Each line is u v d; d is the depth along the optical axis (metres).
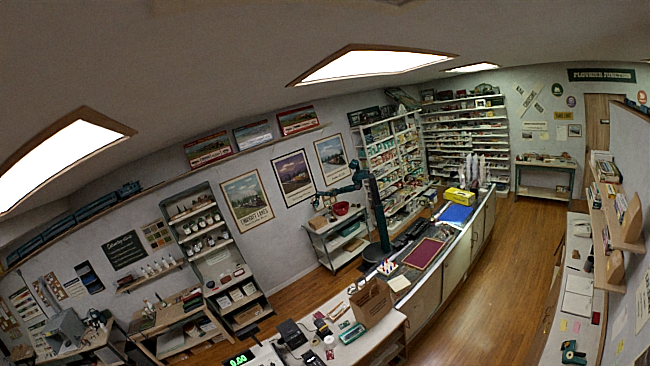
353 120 3.656
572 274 0.870
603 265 0.538
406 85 4.552
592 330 0.416
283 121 2.947
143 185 2.042
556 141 2.604
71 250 1.369
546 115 2.627
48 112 0.215
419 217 4.143
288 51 0.746
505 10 0.498
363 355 1.099
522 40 0.938
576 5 0.263
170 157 2.224
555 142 2.628
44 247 1.049
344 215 3.293
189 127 1.622
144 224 2.061
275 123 2.978
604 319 0.381
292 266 3.314
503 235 2.732
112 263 1.752
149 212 2.100
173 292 2.265
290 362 1.141
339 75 1.572
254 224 2.919
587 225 1.067
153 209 2.131
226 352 2.071
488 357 1.247
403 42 0.954
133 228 1.971
